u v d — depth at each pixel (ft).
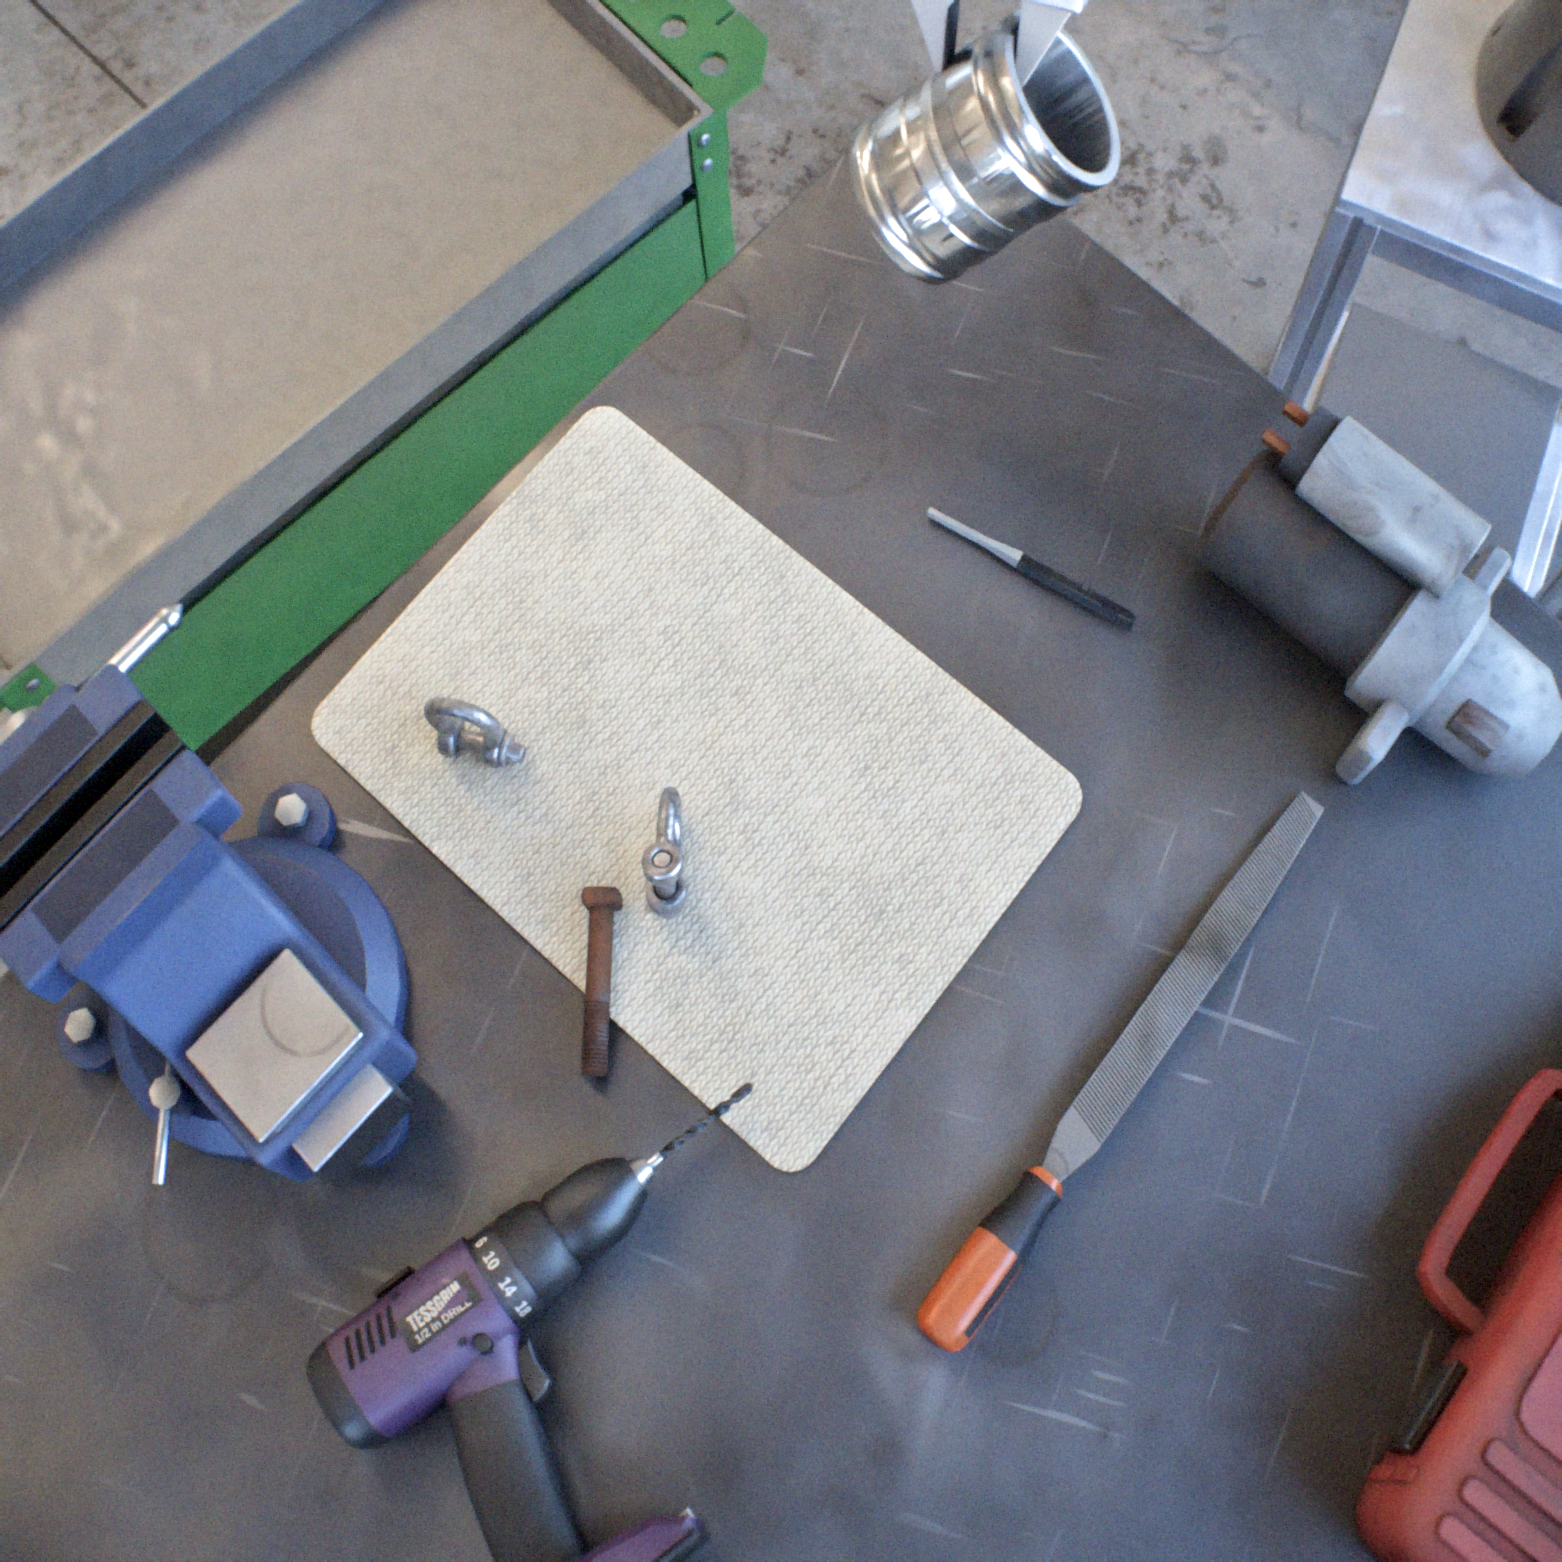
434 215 4.496
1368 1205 2.881
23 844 2.574
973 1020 3.008
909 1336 2.837
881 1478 2.764
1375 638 2.989
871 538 3.318
